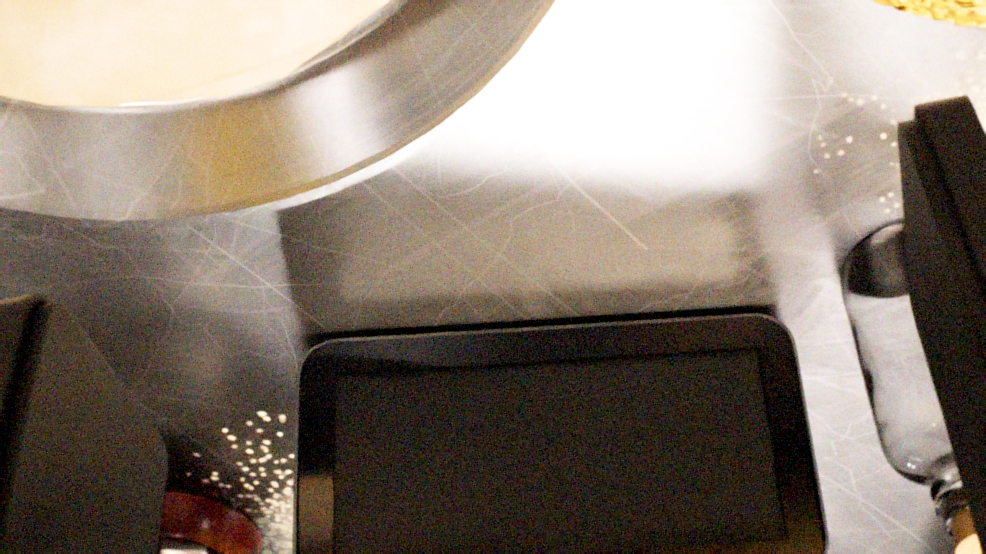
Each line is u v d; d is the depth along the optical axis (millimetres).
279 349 428
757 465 393
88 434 144
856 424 470
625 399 407
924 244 129
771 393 404
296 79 348
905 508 511
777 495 388
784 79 358
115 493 147
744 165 380
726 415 403
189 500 483
